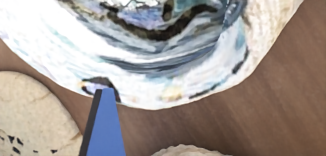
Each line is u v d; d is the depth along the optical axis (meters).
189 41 0.161
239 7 0.124
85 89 0.169
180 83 0.147
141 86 0.158
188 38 0.162
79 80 0.172
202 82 0.140
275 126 0.169
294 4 0.121
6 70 0.256
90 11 0.190
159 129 0.203
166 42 0.168
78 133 0.234
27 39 0.185
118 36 0.181
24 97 0.236
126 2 0.182
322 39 0.150
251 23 0.122
